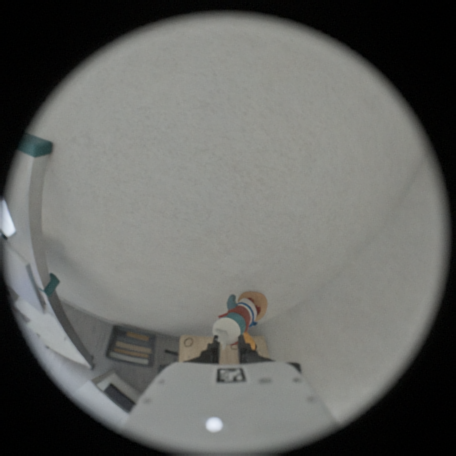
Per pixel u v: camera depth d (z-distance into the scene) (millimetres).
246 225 282
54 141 90
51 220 188
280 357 554
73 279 361
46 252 248
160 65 82
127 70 71
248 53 81
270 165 208
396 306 208
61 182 147
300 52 67
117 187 194
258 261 361
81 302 527
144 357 705
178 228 269
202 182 217
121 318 651
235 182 223
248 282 425
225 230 285
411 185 221
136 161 175
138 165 180
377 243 377
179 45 62
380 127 127
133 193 208
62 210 185
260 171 214
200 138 171
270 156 197
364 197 259
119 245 277
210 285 412
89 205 200
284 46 64
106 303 500
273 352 612
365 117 124
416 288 153
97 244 266
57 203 170
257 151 191
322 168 211
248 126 165
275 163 206
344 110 128
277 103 139
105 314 628
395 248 287
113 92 89
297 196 249
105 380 329
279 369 55
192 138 169
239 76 110
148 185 205
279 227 295
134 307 514
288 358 512
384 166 193
